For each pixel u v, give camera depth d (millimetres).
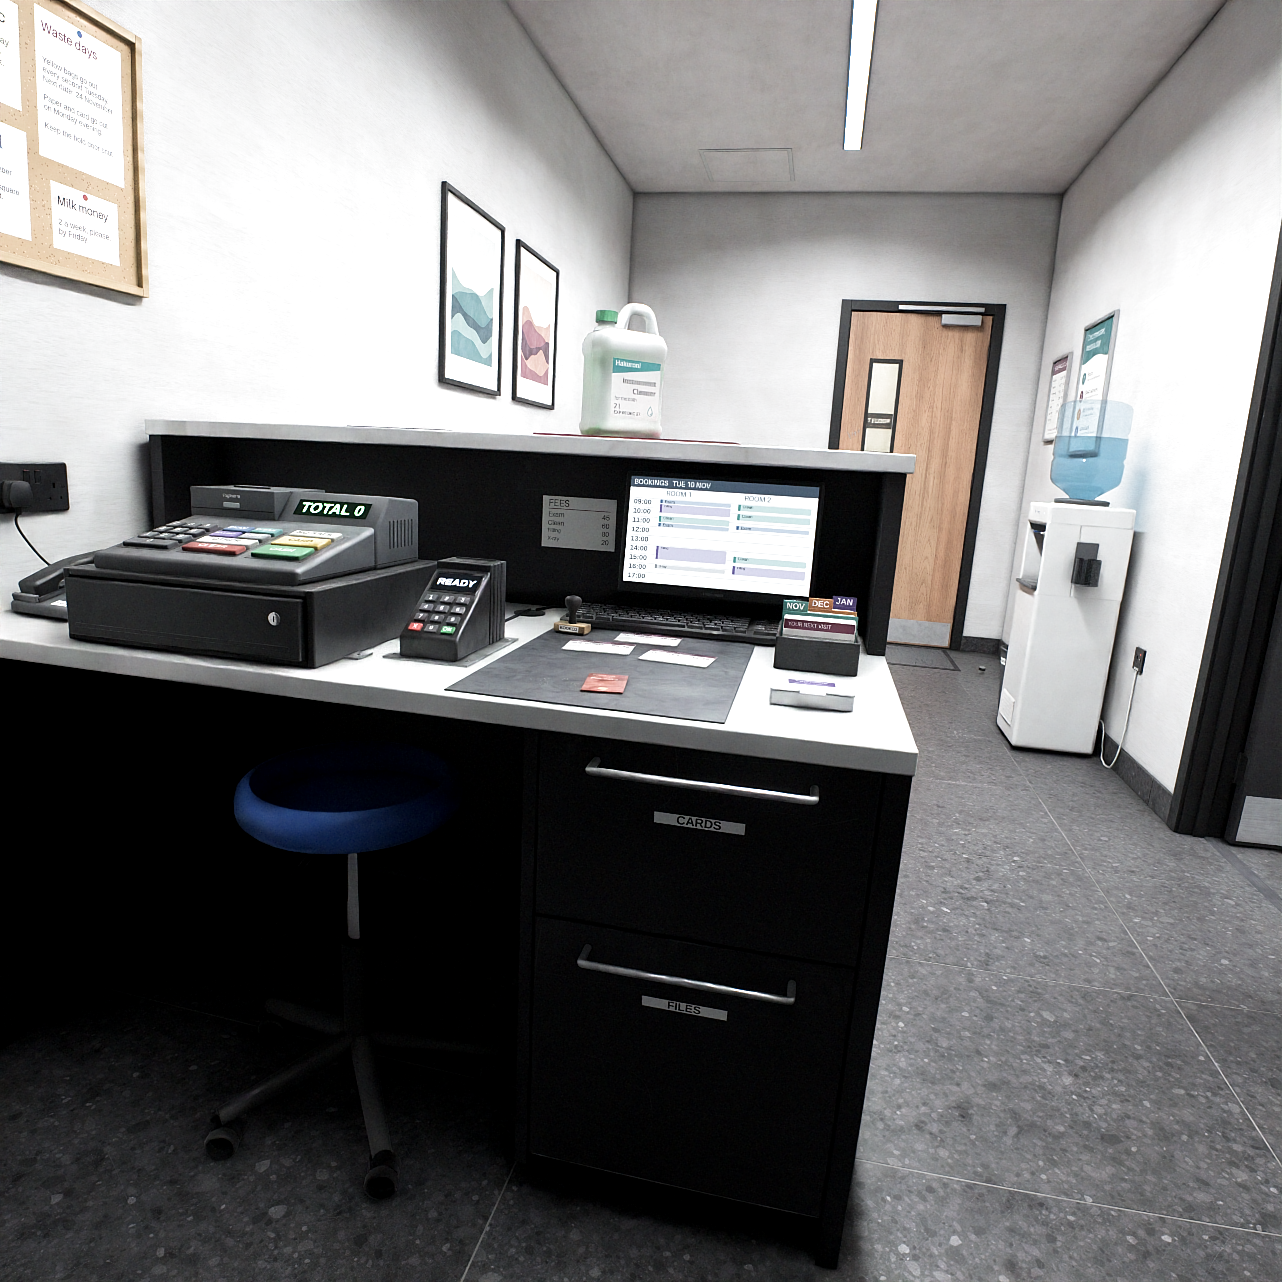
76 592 1108
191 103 1606
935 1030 1549
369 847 1080
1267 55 2340
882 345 4962
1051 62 3150
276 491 1274
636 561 1495
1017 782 2908
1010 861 2282
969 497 5026
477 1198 1133
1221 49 2655
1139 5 2708
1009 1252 1085
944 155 4174
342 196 2147
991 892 2100
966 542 5068
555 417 4066
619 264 4940
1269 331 2226
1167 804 2599
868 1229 1116
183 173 1611
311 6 1924
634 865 997
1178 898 2108
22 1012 1369
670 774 963
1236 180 2503
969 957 1800
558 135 3684
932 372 4931
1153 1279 1047
